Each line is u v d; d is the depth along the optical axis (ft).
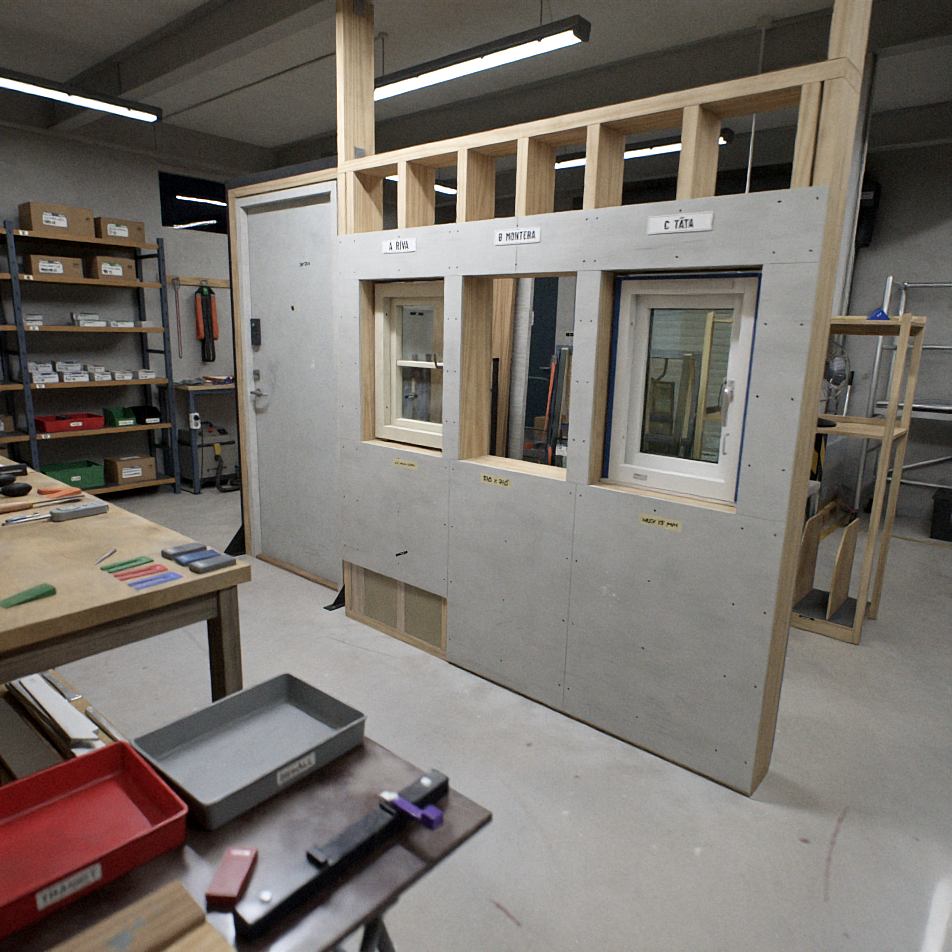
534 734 8.031
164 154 18.334
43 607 4.220
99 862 3.150
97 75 14.566
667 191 20.106
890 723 8.444
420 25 11.971
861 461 16.830
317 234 11.283
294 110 16.943
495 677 9.089
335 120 17.694
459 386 8.735
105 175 17.404
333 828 3.620
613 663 7.831
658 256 6.760
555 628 8.305
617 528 7.530
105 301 17.896
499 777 7.241
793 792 7.116
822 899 5.758
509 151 8.209
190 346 19.832
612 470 7.754
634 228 6.879
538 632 8.489
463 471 8.908
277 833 3.572
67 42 13.049
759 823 6.649
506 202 25.329
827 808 6.884
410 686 9.032
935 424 17.660
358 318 9.797
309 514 12.627
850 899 5.764
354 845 3.358
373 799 3.852
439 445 9.478
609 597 7.733
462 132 16.196
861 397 18.682
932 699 9.034
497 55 10.709
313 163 10.919
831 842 6.418
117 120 17.403
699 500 7.136
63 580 4.665
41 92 12.873
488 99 15.576
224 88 15.458
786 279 6.028
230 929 2.994
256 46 11.080
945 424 17.518
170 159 18.519
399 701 8.662
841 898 5.773
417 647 10.099
